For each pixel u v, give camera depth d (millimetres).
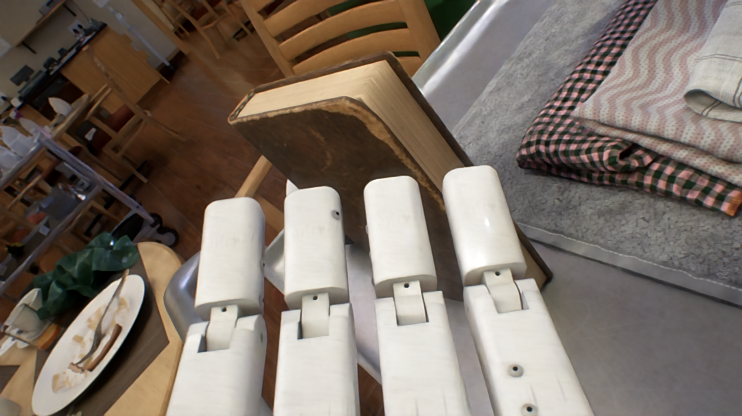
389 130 218
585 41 436
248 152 3217
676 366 243
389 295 118
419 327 102
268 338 1885
